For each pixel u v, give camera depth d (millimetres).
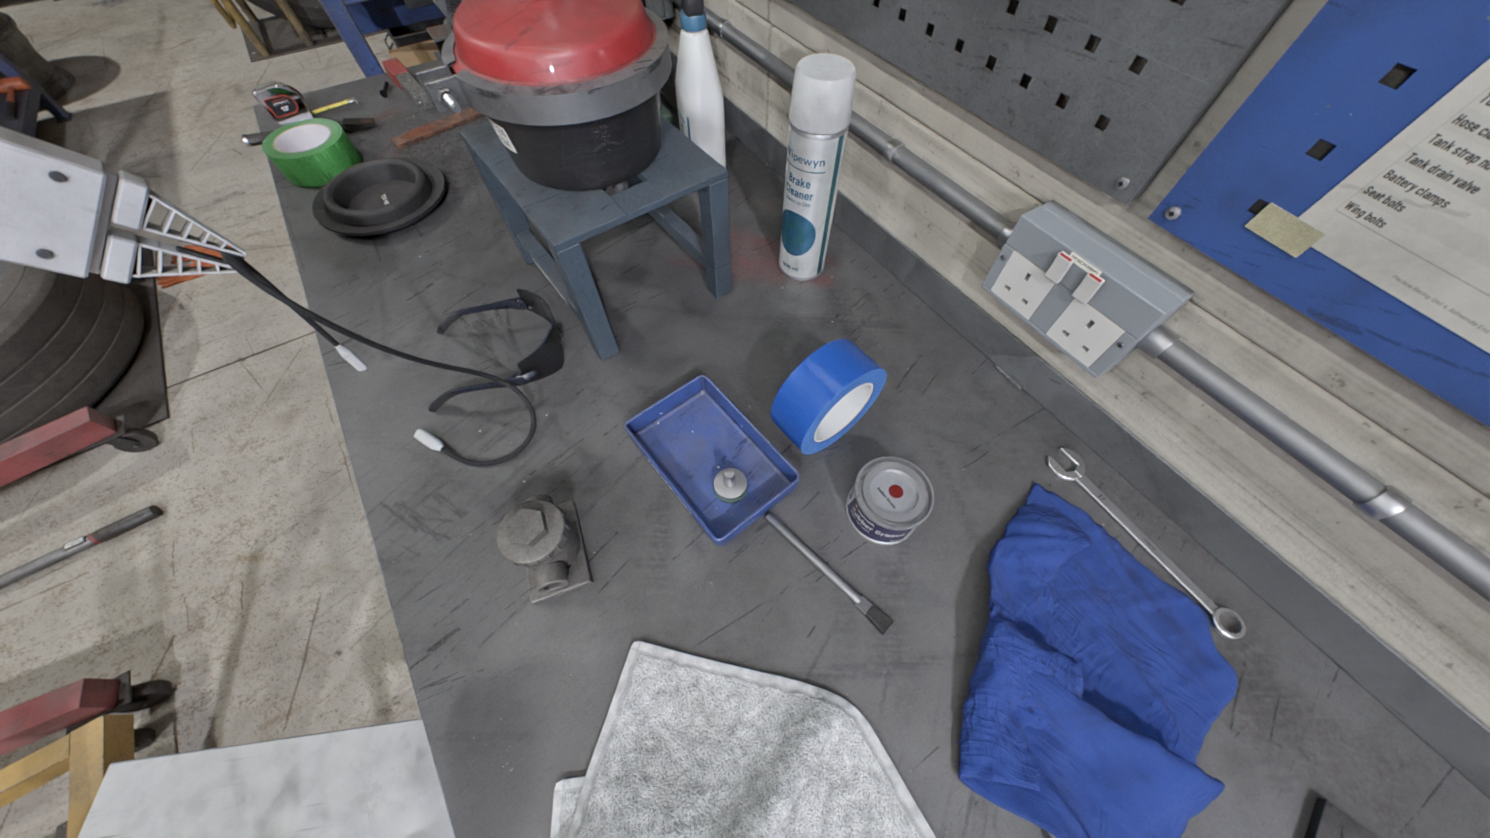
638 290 645
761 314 626
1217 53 297
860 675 416
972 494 502
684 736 389
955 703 407
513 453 513
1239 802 375
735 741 387
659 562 463
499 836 360
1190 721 399
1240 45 288
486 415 544
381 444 525
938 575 460
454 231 701
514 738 391
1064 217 428
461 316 619
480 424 538
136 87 2624
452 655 421
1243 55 294
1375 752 392
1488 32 223
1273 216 310
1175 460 467
